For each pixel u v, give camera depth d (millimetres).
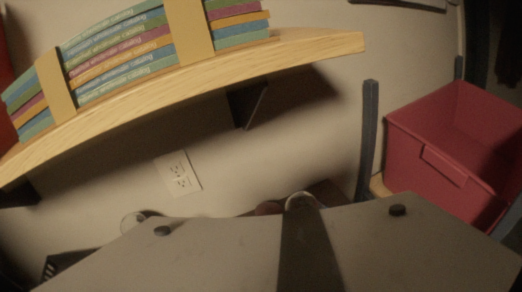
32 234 390
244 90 302
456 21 524
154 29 144
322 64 444
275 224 66
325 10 389
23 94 113
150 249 53
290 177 556
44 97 128
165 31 148
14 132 215
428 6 431
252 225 68
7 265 387
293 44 161
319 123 509
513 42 501
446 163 303
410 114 523
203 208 521
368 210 61
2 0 139
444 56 576
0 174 113
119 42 138
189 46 155
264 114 457
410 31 473
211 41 159
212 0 148
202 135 438
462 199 271
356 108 526
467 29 765
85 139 143
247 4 157
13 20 181
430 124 590
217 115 429
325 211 69
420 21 467
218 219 76
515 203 106
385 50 476
